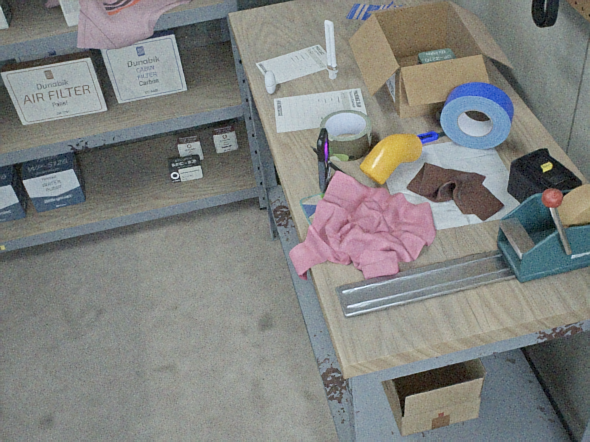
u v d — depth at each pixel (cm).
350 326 129.7
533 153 144.5
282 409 222.0
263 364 234.6
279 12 214.8
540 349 206.3
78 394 233.1
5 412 230.8
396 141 152.4
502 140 156.8
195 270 267.2
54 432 223.9
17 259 280.4
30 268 276.2
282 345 239.2
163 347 243.3
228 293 257.7
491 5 188.0
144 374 236.2
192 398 227.9
